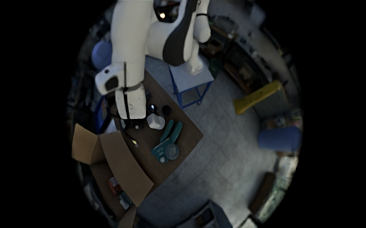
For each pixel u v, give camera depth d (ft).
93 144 0.559
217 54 4.163
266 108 2.926
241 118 3.923
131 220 0.300
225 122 3.848
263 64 1.947
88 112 2.343
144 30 0.243
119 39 0.178
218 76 4.481
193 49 1.249
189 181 3.183
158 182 1.113
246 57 2.247
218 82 4.372
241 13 1.274
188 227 1.822
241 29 2.044
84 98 3.120
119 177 0.581
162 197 2.900
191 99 4.060
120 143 0.952
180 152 1.253
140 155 1.207
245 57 2.294
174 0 2.557
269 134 2.643
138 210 2.453
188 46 0.396
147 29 0.261
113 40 0.167
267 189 1.882
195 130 1.337
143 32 0.247
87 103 1.464
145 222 1.975
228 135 3.702
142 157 1.201
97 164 0.683
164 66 4.537
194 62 1.611
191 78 1.891
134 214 0.380
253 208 1.841
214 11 2.212
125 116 0.578
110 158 0.632
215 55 4.118
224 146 3.578
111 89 0.274
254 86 3.863
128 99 0.488
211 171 3.301
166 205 2.775
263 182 2.626
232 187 3.018
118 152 0.816
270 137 2.495
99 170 0.656
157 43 0.364
